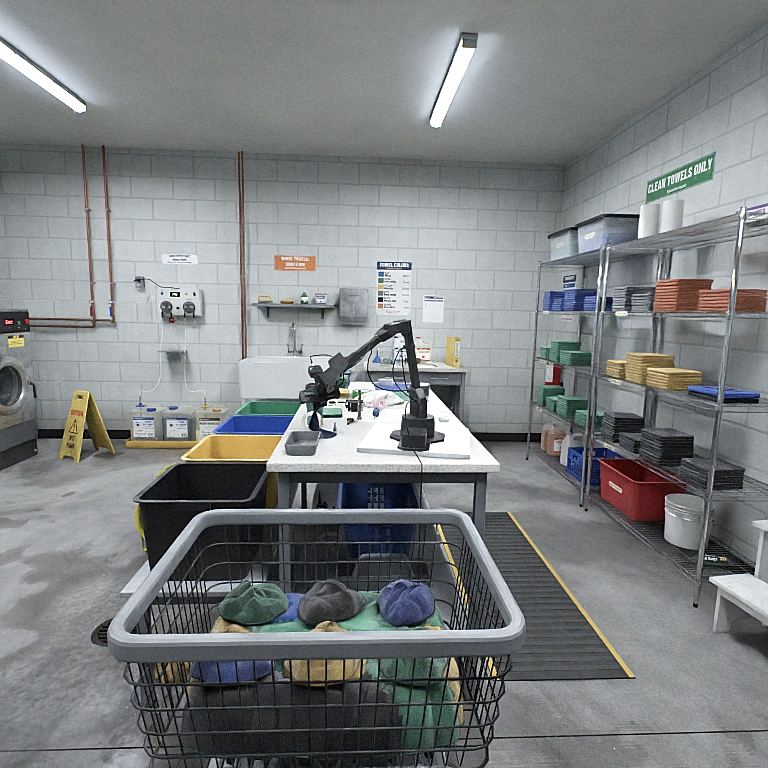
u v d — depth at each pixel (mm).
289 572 1686
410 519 1338
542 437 4650
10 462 4277
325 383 1721
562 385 5041
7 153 4778
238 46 2910
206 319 5105
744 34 2677
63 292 4992
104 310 5038
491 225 5119
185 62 3114
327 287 5122
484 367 5333
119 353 5108
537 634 2172
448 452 1696
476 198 5072
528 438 4767
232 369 5193
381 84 3359
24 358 4425
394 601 1166
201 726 925
